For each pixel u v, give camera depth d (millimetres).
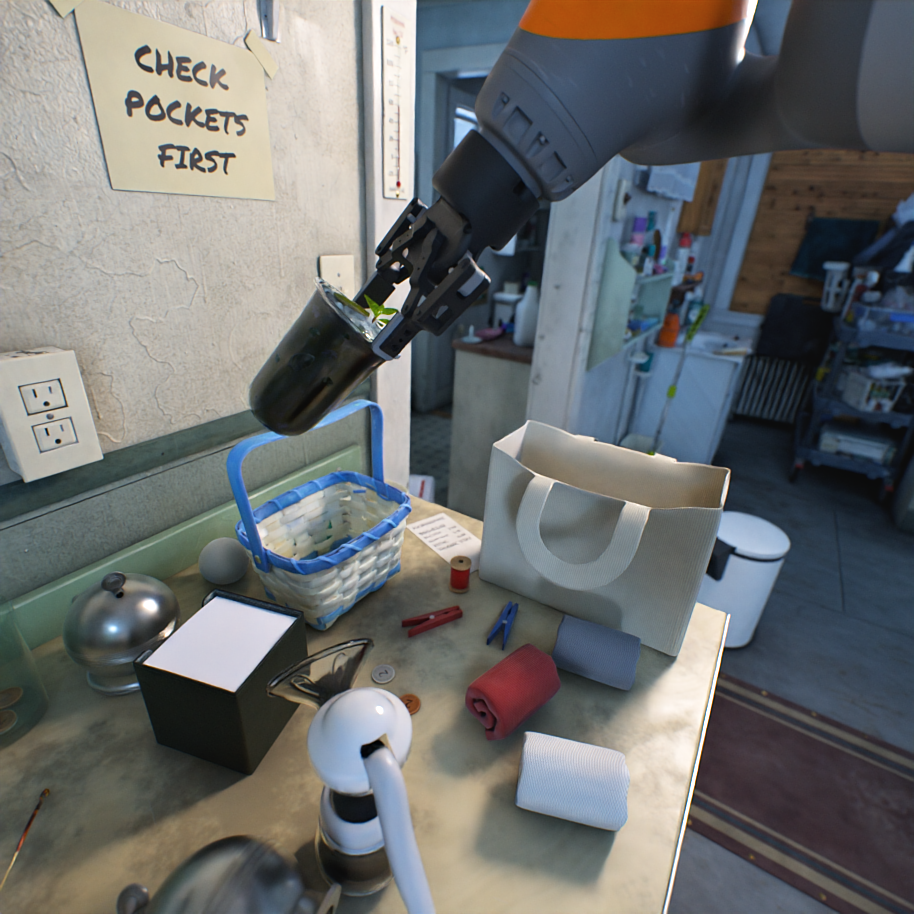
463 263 364
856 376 2804
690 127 374
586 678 564
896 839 1303
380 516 690
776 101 285
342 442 912
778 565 1715
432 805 434
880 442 2979
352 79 717
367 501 697
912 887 1208
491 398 2249
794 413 3890
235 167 609
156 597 512
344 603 594
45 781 432
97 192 502
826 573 2328
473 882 385
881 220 3413
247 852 311
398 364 954
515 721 473
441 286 376
